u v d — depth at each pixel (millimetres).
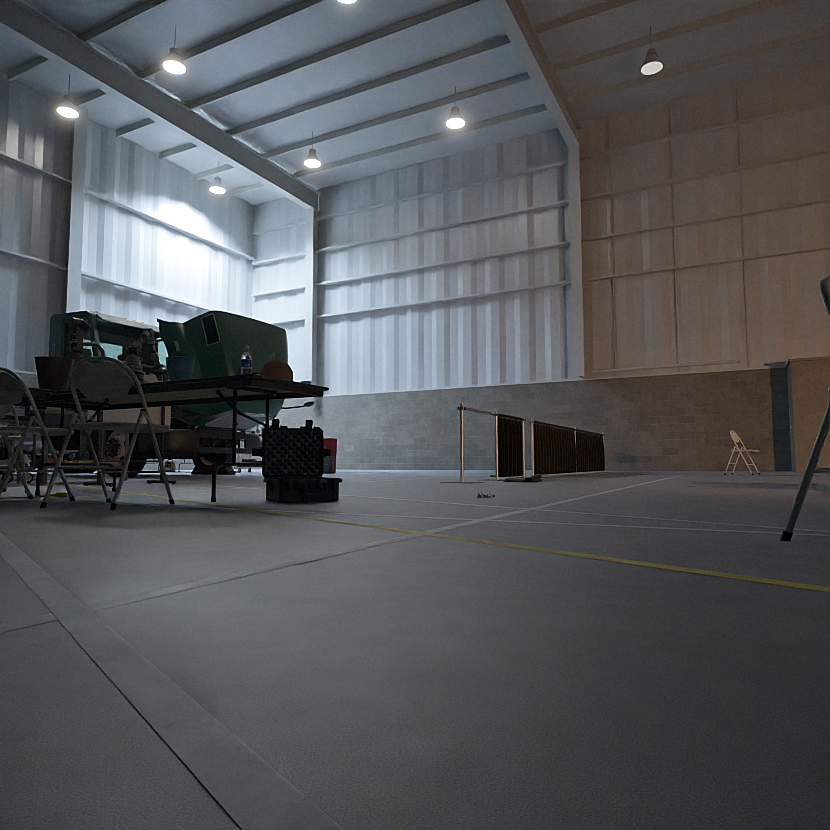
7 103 15516
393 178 20563
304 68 14977
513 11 12752
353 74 15530
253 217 23419
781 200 15229
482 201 19036
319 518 2554
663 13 13439
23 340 15685
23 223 15794
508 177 18629
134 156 18775
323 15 13479
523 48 13225
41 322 16064
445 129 18105
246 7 13238
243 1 13065
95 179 17636
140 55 14791
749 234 15531
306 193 21388
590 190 17452
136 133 18292
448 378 19153
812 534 1965
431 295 19645
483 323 18745
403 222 20317
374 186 20939
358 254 21071
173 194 20090
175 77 15637
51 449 3706
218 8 13265
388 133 18319
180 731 531
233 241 22431
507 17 12302
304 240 22157
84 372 3305
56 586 1157
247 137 18529
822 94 14984
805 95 15123
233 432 3833
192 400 4712
